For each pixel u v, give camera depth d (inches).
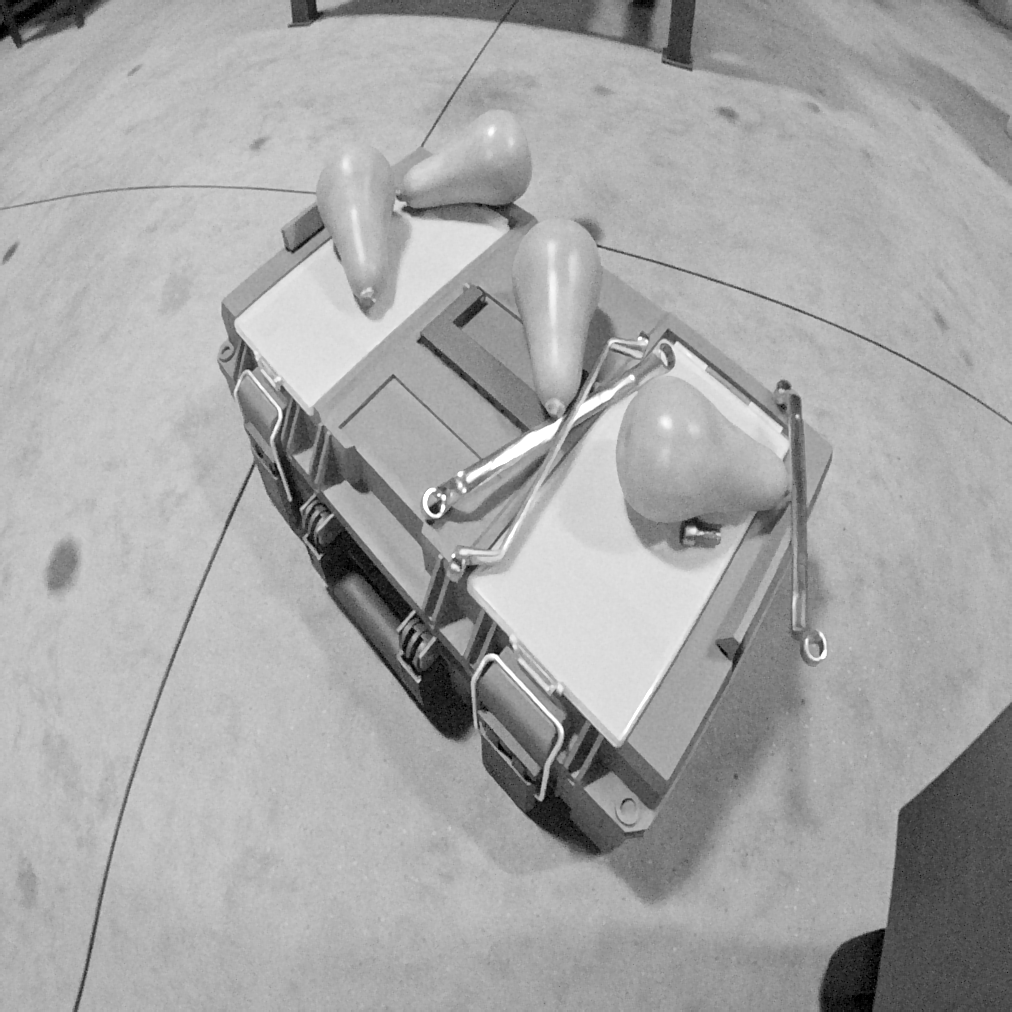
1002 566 19.75
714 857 15.75
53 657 18.03
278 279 19.26
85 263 29.28
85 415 23.49
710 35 42.76
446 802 16.66
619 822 12.97
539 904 15.34
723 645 13.18
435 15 42.60
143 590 19.54
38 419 23.57
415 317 18.23
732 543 14.90
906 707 17.39
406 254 21.48
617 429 17.41
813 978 13.61
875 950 10.55
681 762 12.41
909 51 56.24
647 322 18.42
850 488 21.64
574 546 14.97
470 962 14.60
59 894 13.86
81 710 17.22
